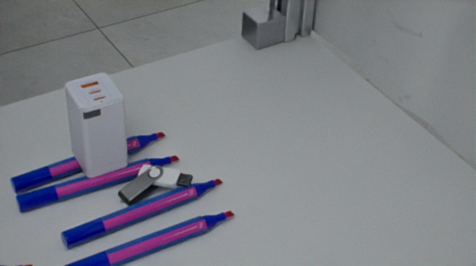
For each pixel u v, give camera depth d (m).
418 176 0.802
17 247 0.704
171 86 0.900
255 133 0.842
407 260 0.714
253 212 0.751
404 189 0.786
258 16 0.956
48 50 2.532
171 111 0.865
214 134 0.838
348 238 0.731
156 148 0.816
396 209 0.764
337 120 0.866
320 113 0.874
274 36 0.967
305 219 0.747
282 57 0.956
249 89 0.903
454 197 0.780
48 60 2.489
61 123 0.840
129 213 0.722
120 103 0.719
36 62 2.478
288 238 0.728
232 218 0.744
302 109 0.878
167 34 2.638
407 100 0.880
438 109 0.848
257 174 0.793
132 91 0.889
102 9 2.741
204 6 2.788
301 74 0.930
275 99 0.890
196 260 0.702
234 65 0.938
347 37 0.954
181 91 0.894
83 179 0.752
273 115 0.868
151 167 0.762
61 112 0.854
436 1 0.796
